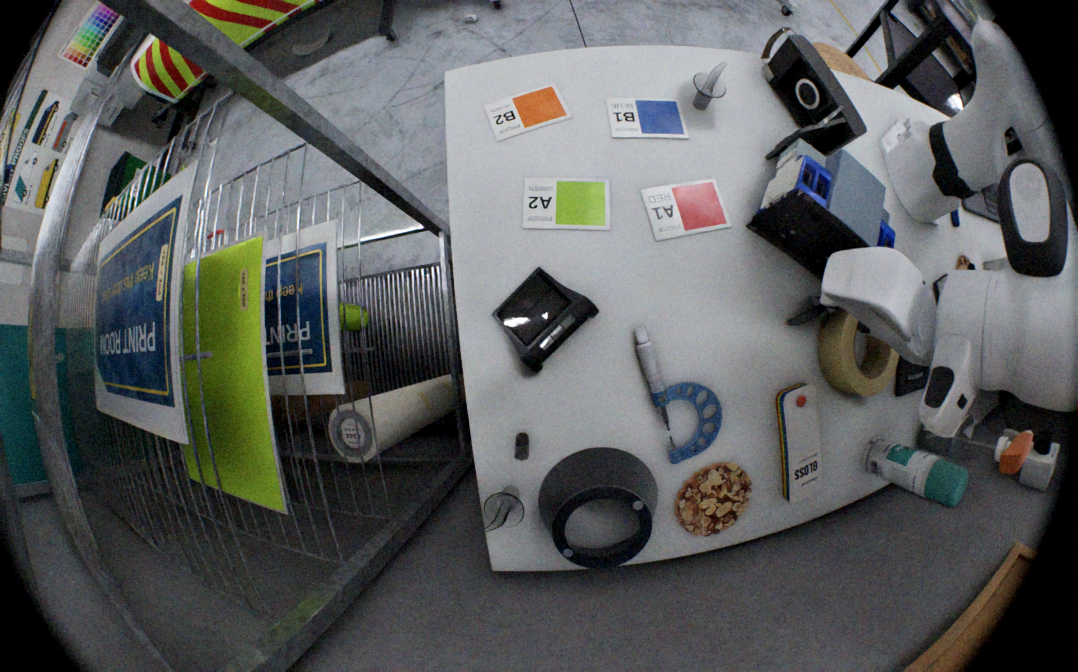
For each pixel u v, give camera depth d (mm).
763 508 333
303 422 1267
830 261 213
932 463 180
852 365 282
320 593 271
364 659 213
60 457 82
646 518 295
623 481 314
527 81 400
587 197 380
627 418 366
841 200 226
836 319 305
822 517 325
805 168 248
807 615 177
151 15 82
